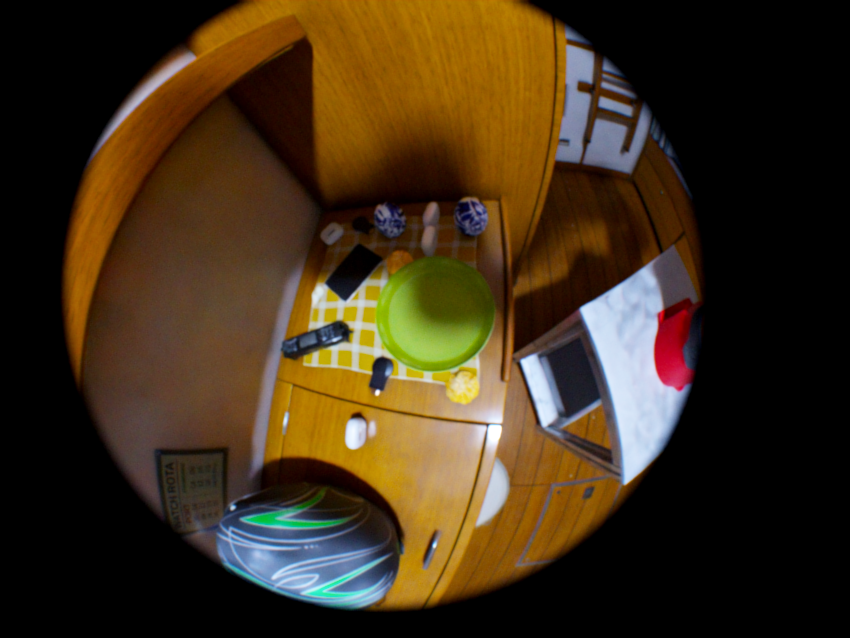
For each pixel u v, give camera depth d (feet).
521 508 2.221
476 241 1.471
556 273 3.447
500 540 2.036
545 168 1.212
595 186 3.641
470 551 2.091
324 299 1.686
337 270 1.709
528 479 2.419
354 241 1.794
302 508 0.705
